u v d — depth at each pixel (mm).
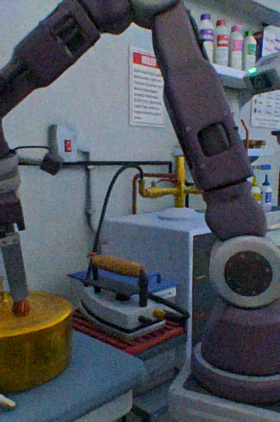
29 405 601
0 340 610
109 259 921
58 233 1462
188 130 488
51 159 594
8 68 498
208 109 486
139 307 871
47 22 485
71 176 1478
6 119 1294
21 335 619
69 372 689
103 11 489
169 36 489
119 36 1575
